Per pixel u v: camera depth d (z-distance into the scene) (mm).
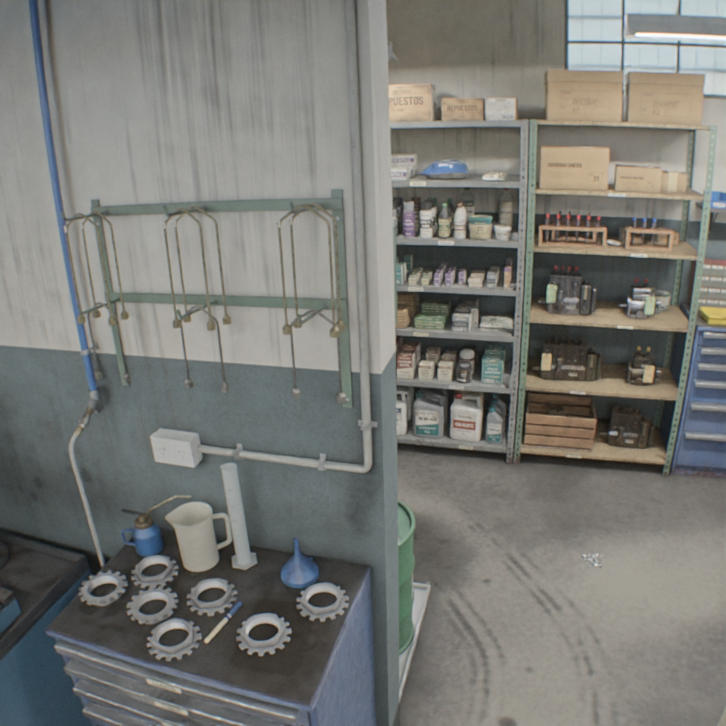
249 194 1315
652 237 3103
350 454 1490
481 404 3773
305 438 1510
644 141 3223
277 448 1547
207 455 1623
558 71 2872
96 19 1255
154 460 1689
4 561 1710
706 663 2159
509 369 3793
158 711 1367
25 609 1537
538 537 3019
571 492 3368
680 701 2014
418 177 3446
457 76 3387
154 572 1579
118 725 1424
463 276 3444
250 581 1544
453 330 3525
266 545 1686
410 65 3436
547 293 3387
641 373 3403
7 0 1294
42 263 1550
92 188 1421
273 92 1215
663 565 2731
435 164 3283
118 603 1465
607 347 3725
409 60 3427
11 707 1408
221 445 1596
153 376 1577
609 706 2041
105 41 1270
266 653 1314
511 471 3615
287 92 1207
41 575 1672
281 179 1282
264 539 1679
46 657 1548
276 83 1206
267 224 1329
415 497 3420
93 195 1427
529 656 2310
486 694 2154
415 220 3565
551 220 3544
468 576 2787
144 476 1725
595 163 3013
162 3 1203
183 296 1391
